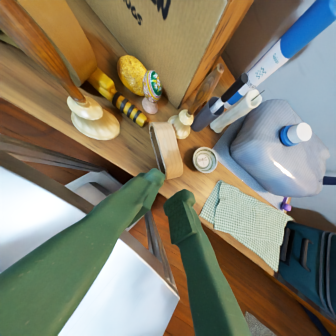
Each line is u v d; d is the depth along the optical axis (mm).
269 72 295
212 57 270
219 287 53
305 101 405
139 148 267
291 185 333
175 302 245
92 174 716
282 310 1362
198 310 52
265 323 1266
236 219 356
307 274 632
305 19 243
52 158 348
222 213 340
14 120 759
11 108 763
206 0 170
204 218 315
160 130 212
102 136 233
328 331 1427
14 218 179
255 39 363
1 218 176
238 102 277
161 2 195
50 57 123
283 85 397
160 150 214
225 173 366
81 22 258
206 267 57
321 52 338
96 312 202
